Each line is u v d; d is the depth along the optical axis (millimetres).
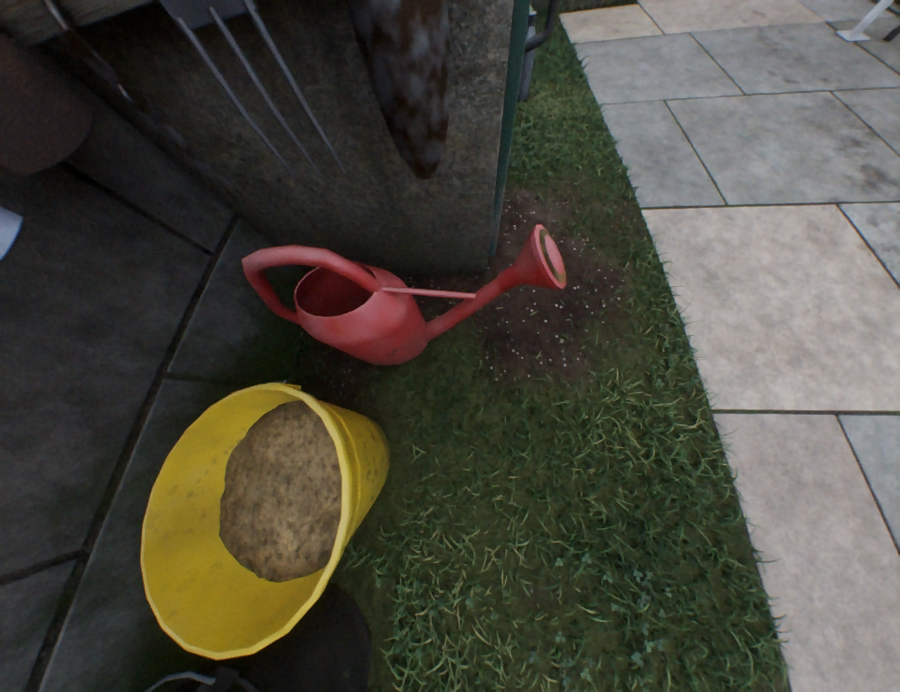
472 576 350
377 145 276
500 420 428
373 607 350
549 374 447
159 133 259
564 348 460
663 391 409
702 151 603
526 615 325
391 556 365
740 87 686
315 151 283
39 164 157
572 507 366
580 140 657
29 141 151
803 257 462
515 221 590
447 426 428
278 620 198
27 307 189
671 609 304
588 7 1012
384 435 429
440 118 196
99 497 230
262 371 440
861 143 551
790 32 769
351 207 368
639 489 363
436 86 175
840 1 817
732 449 362
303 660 242
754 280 458
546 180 630
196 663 308
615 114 699
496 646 314
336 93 226
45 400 199
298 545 261
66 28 140
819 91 642
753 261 473
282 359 490
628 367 430
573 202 592
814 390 375
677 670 284
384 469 374
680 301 463
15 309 183
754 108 642
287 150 281
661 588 308
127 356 255
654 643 285
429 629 333
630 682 279
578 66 799
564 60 826
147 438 272
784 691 262
